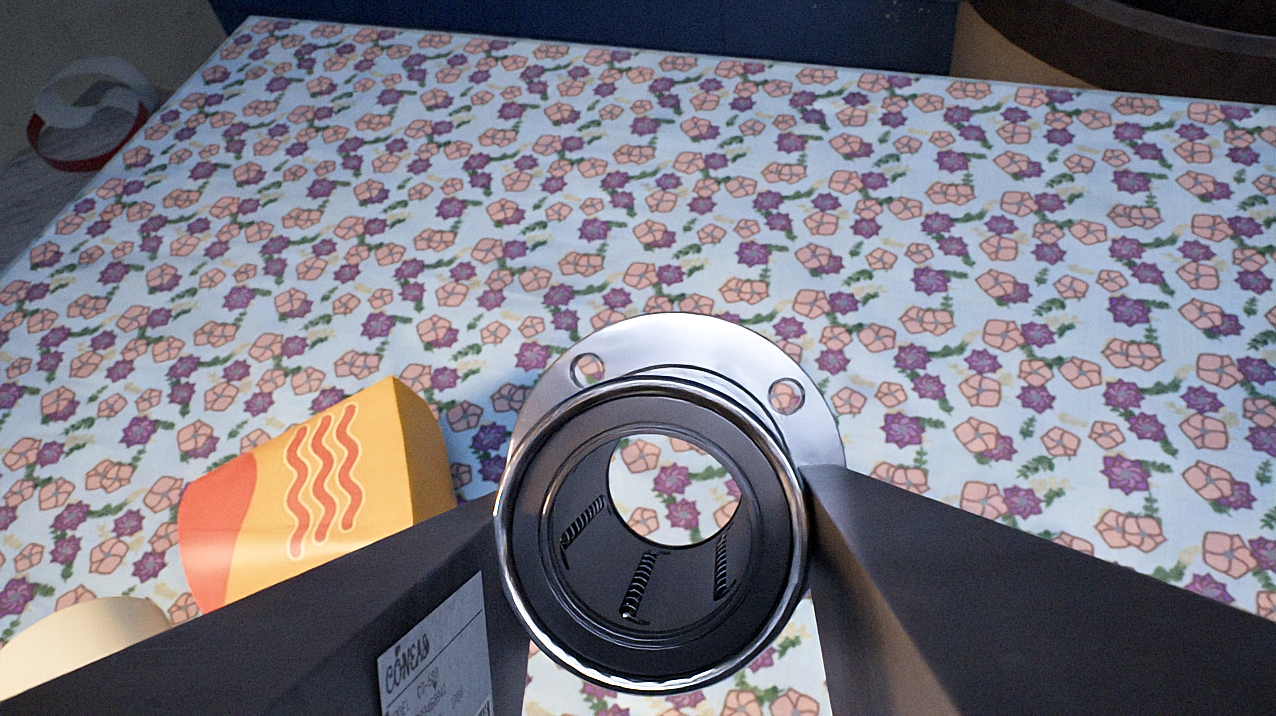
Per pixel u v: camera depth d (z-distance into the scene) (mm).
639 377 108
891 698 63
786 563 107
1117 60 735
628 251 595
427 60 761
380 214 649
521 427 160
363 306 595
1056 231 560
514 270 598
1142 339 504
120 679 61
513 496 110
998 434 479
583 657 110
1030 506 452
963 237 567
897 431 488
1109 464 461
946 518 85
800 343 532
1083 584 62
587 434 109
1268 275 520
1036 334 515
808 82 680
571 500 126
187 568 403
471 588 95
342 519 399
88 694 58
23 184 1185
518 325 568
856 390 507
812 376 517
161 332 603
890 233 576
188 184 698
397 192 661
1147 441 466
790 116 659
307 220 655
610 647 109
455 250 616
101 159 1170
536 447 109
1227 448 458
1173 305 516
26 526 521
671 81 702
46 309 631
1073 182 584
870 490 103
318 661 61
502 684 105
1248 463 452
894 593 64
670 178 634
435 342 568
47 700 58
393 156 688
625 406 109
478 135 691
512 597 108
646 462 496
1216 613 54
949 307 535
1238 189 563
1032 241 558
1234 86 696
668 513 475
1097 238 553
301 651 63
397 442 421
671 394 107
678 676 108
